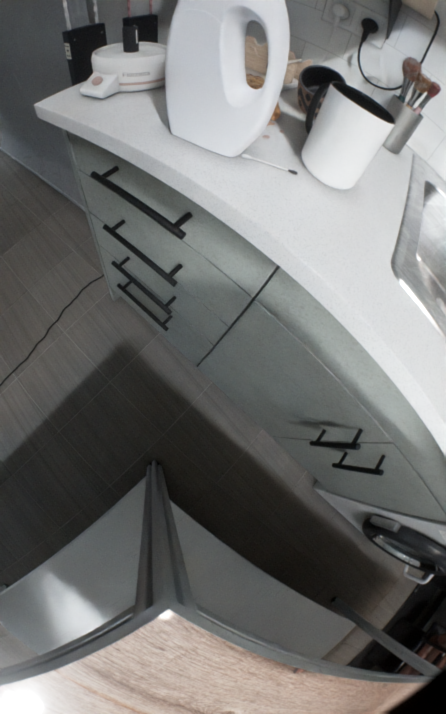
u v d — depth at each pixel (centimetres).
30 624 52.5
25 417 103.3
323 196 25.8
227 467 95.4
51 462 97.1
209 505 90.3
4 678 8.3
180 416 103.2
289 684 6.9
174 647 10.7
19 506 89.9
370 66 27.6
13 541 83.8
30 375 109.4
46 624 53.2
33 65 73.5
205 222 36.1
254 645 11.0
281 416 64.8
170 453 98.2
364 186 27.1
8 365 110.9
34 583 60.3
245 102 20.2
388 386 26.6
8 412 103.9
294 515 85.9
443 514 24.0
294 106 34.4
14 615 53.6
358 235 23.9
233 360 64.4
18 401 105.6
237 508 89.2
